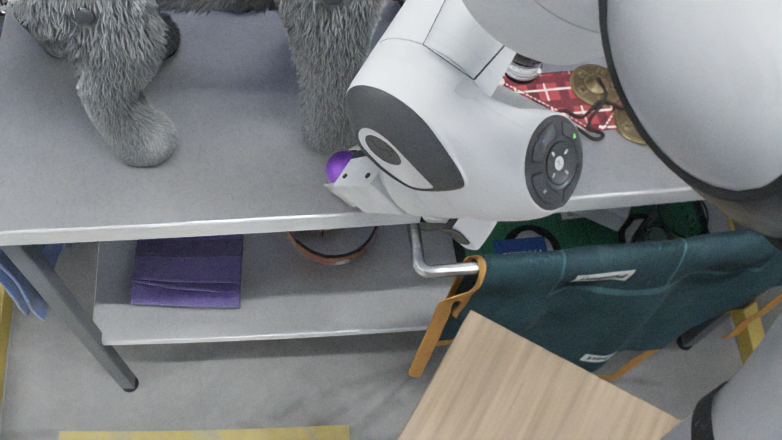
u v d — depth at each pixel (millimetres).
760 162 144
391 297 1304
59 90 1001
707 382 1393
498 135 502
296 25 701
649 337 1089
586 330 983
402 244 1355
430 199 607
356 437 1461
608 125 863
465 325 756
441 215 618
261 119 934
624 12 170
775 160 140
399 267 1332
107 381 1593
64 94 996
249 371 1566
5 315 1665
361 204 746
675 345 1451
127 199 896
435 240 1350
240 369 1571
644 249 817
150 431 1522
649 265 824
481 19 340
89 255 1764
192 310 1340
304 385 1535
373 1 677
